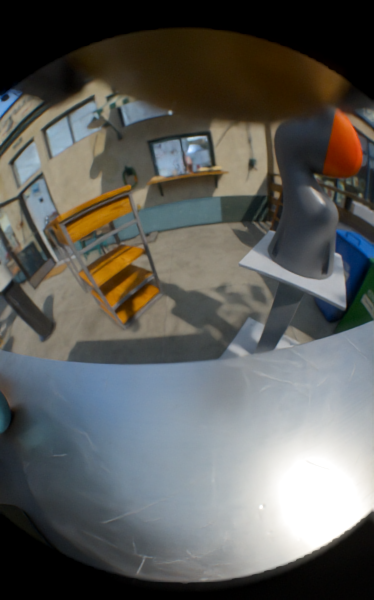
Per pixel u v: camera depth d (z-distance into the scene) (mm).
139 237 2642
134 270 1403
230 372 98
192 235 2370
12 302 935
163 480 53
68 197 1992
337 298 281
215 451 64
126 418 84
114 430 78
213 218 2543
